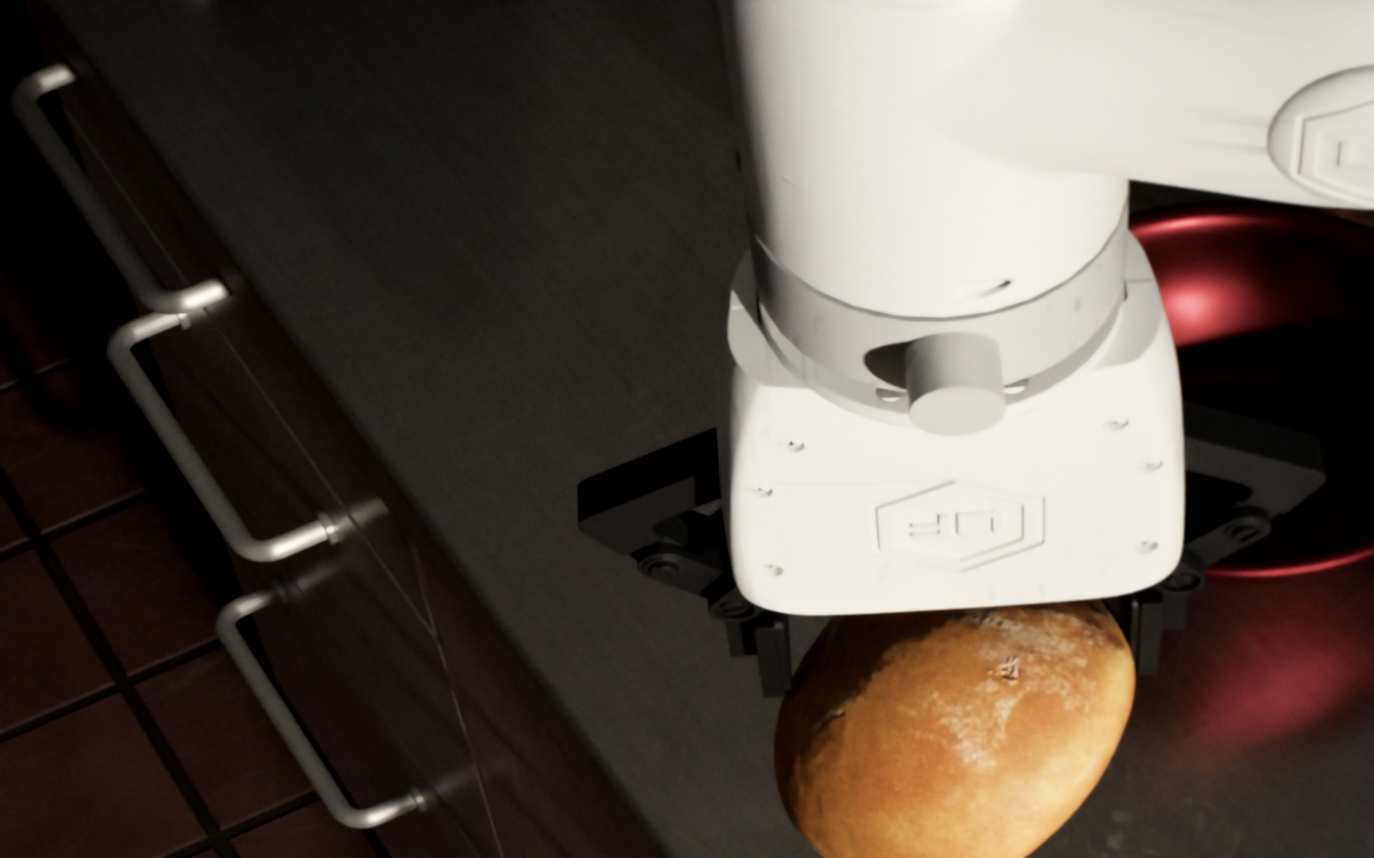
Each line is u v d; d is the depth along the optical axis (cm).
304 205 117.6
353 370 112.1
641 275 113.1
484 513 107.2
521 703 120.0
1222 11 55.3
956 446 70.0
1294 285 104.8
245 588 186.0
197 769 212.3
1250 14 55.2
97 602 222.5
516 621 104.2
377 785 174.9
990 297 63.6
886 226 61.8
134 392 148.4
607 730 101.0
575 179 116.5
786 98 59.8
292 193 118.1
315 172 118.7
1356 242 102.6
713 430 75.4
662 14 121.5
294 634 175.2
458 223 115.9
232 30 124.4
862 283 63.8
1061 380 67.4
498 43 121.7
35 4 130.7
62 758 214.4
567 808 122.3
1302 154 56.8
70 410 234.3
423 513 107.7
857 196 61.2
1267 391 105.6
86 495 228.9
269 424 144.1
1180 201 111.8
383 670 149.9
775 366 69.2
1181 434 71.6
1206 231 104.3
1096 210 63.2
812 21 57.2
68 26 126.1
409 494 108.3
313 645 169.8
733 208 114.5
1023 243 62.4
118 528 226.5
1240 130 57.0
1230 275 105.3
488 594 105.1
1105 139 58.1
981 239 61.9
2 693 218.6
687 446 75.7
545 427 109.2
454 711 136.2
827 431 69.8
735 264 112.8
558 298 112.9
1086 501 72.0
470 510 107.4
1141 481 71.5
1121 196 64.5
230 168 119.4
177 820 209.9
